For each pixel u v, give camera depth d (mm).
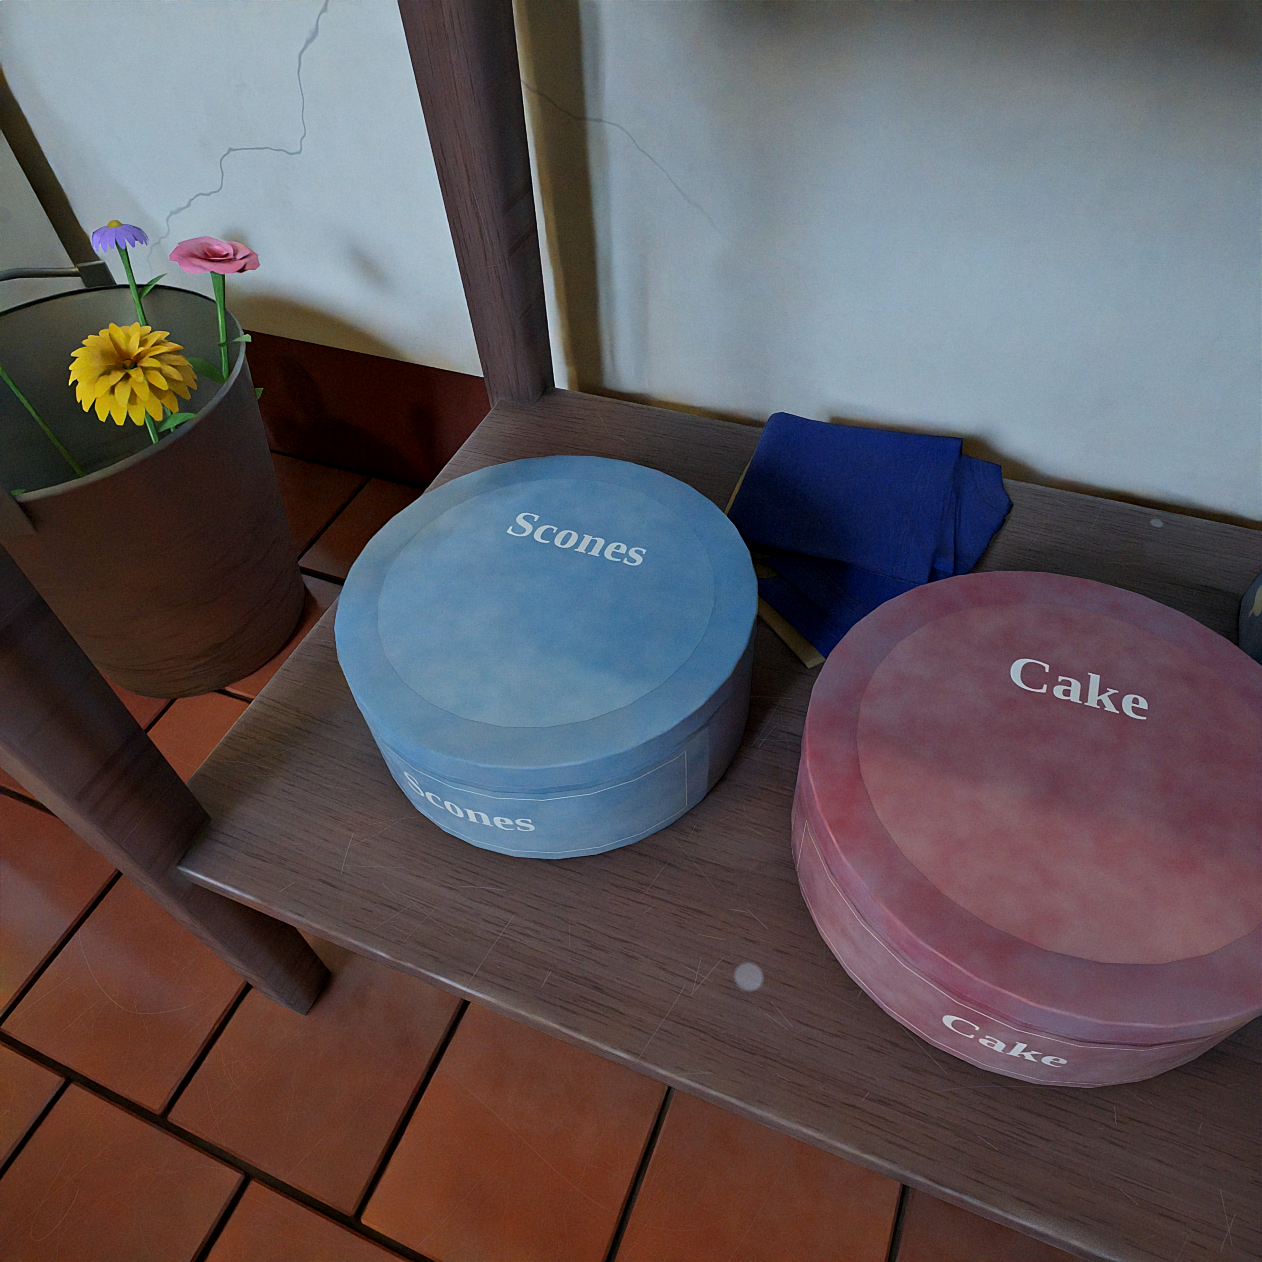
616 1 558
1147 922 334
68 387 791
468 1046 607
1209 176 506
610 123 615
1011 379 639
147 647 738
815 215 608
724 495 620
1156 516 586
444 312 794
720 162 606
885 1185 543
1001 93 516
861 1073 381
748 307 677
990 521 579
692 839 455
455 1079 594
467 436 899
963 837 360
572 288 725
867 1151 362
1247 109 477
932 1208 534
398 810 474
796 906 430
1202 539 571
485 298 638
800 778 415
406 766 427
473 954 423
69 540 623
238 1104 591
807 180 593
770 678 518
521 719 402
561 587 453
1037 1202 348
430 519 491
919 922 339
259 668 830
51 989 646
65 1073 617
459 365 833
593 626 435
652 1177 552
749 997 404
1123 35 475
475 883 446
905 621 433
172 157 783
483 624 440
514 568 463
